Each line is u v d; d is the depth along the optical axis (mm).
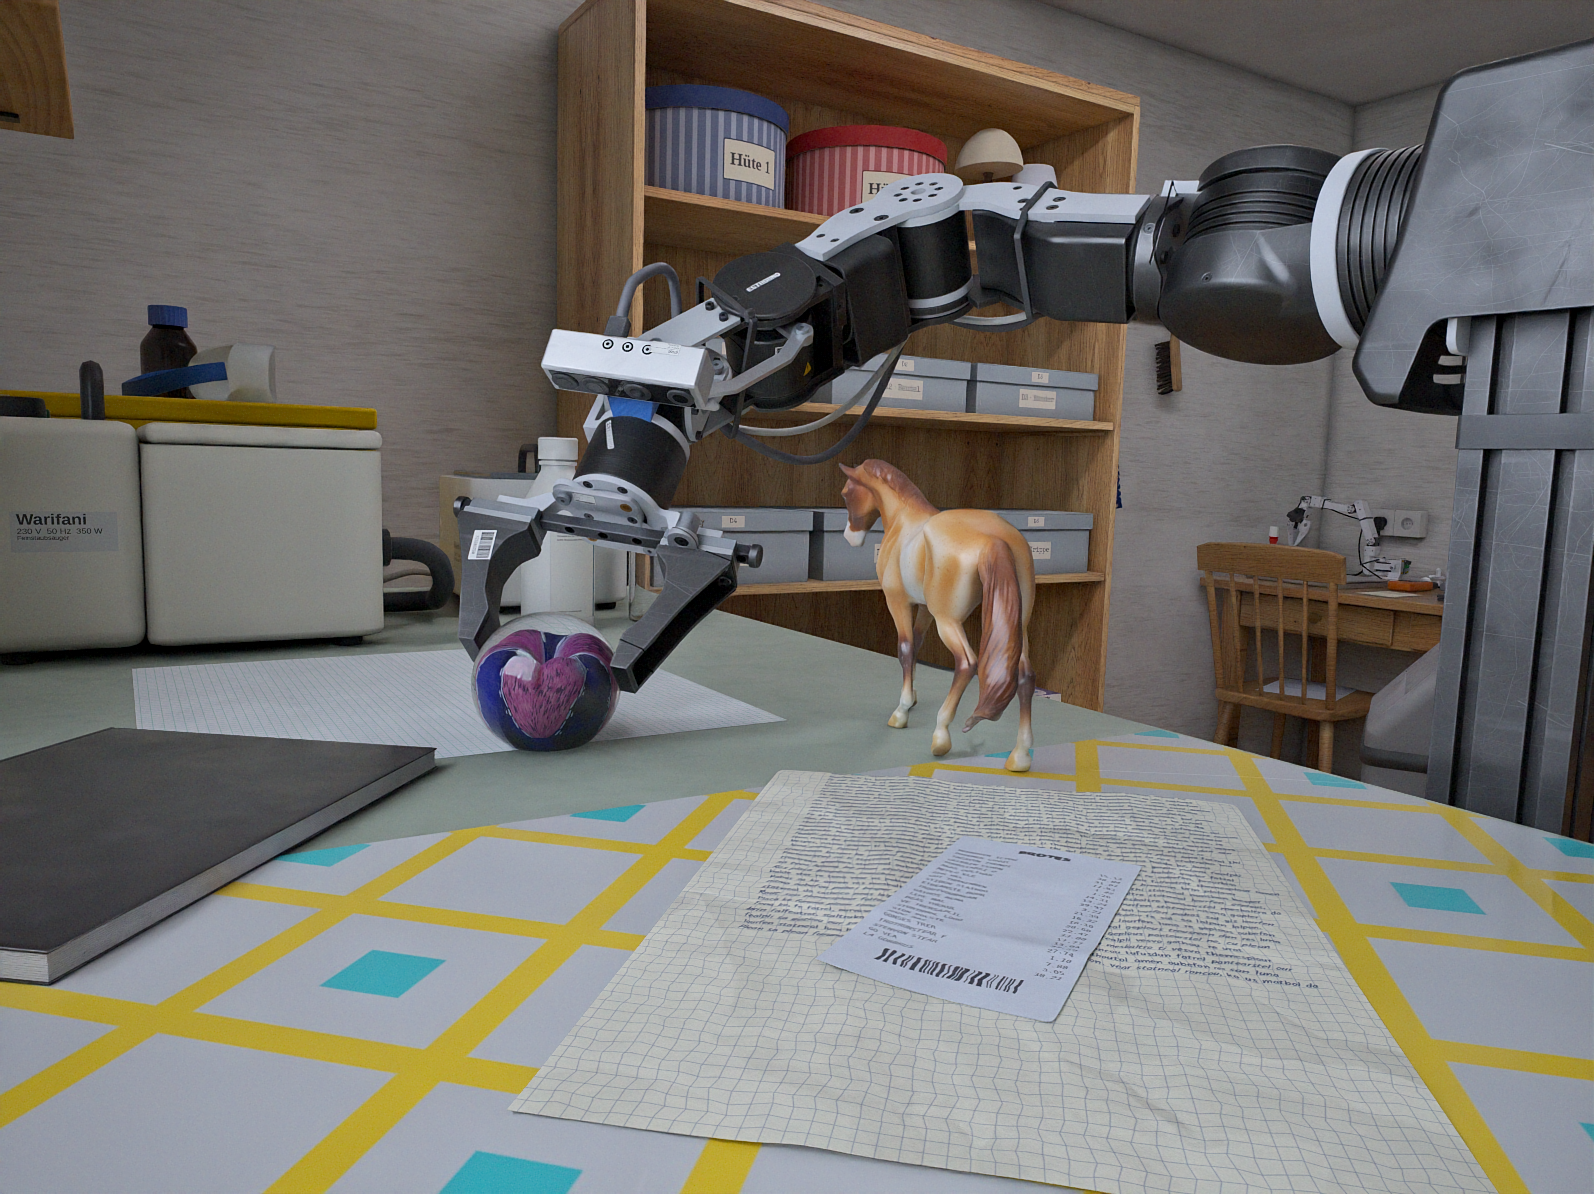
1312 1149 242
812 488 2676
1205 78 3247
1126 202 664
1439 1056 285
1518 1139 250
